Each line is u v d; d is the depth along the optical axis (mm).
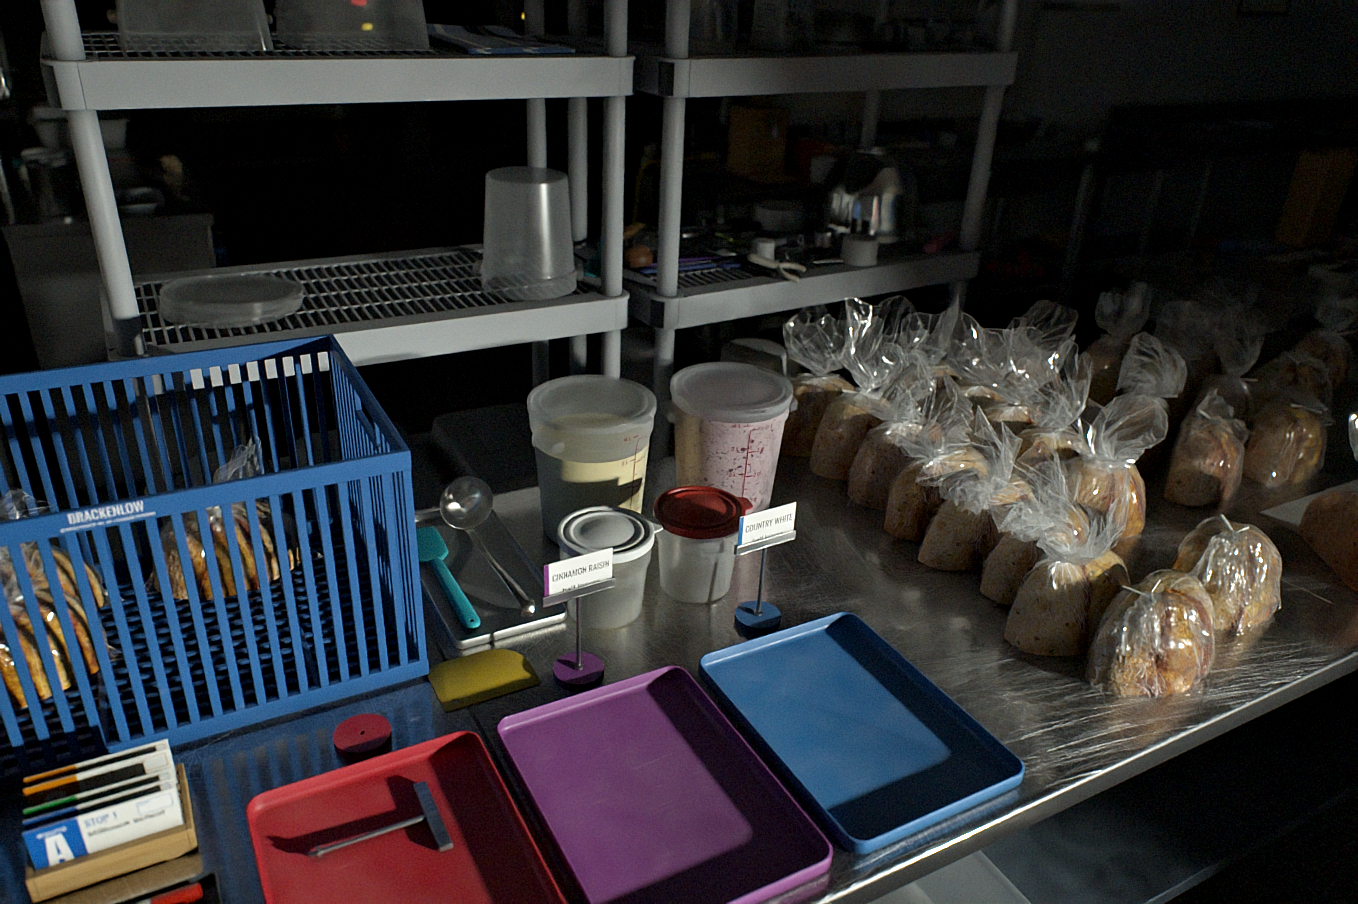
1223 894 2113
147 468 1378
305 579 1127
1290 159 6721
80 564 1001
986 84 2181
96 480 3314
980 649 1371
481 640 1326
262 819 1053
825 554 1567
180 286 1945
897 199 2366
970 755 1185
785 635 1358
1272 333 2617
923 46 2135
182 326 1726
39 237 2945
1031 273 5234
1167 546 1636
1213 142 5343
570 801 1094
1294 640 1423
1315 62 6417
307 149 7427
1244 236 6208
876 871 1034
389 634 1329
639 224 2388
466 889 988
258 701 1164
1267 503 1784
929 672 1323
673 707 1235
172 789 983
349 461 1092
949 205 5438
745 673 1299
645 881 1006
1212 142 5348
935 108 5115
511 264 2130
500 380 4344
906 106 5023
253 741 1156
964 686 1301
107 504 990
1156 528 1687
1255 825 1889
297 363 1416
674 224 1921
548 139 9229
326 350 1427
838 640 1370
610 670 1297
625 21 1752
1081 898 1724
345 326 1755
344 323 1768
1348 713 2187
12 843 1015
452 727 1191
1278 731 2125
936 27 4909
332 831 1043
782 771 1140
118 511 995
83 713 1172
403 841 1036
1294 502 1790
